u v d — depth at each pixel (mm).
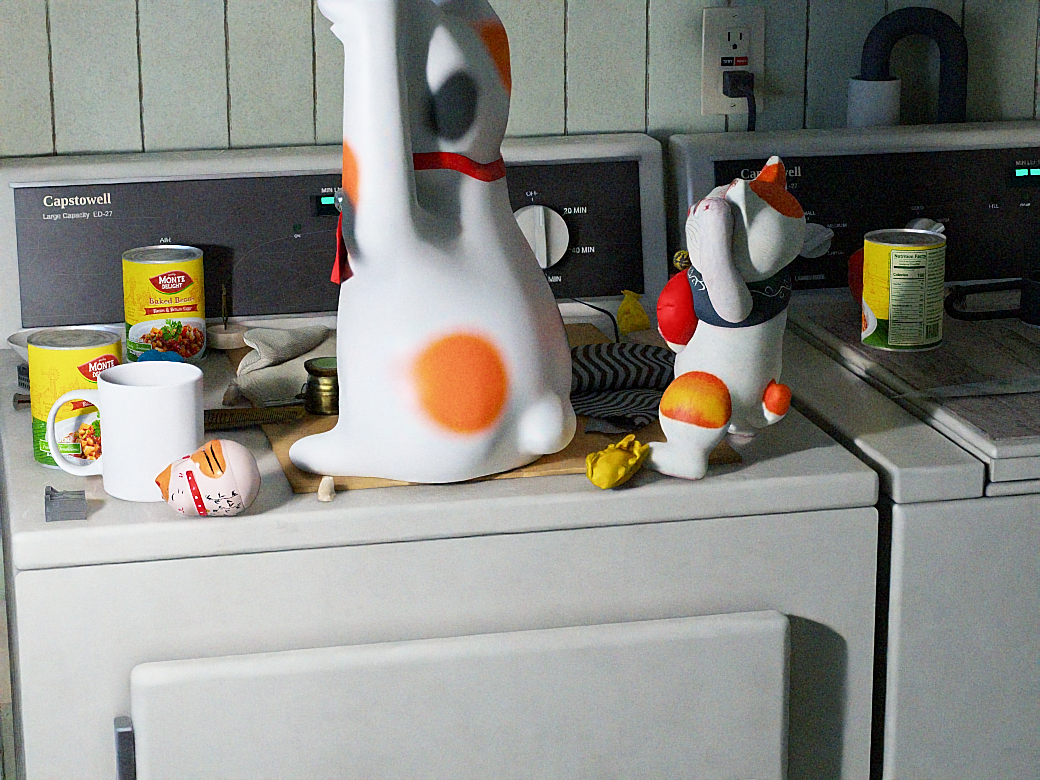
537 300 1975
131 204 2430
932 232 2351
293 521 1899
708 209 1908
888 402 2205
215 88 2546
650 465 1978
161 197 2436
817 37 2676
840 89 2697
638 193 2541
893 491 2015
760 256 1938
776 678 1988
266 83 2556
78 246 2421
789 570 2005
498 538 1941
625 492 1956
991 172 2602
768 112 2685
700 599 1993
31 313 2414
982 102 2737
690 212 1984
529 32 2604
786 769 2015
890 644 2048
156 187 2435
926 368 2259
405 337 1925
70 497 1885
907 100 2717
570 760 1965
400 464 1943
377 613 1934
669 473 1977
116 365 2018
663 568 1979
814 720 2043
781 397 1994
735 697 1984
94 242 2424
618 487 1961
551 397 1973
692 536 1978
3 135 2510
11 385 2277
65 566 1870
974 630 2056
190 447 1932
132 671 1883
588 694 1954
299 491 1948
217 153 2486
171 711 1880
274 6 2538
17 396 2182
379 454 1946
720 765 1996
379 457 1948
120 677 1901
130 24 2510
